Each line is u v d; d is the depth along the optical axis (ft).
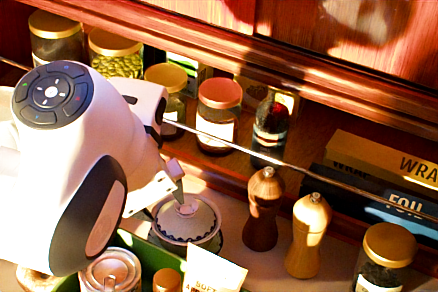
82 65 1.956
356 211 3.487
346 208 3.504
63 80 1.903
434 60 2.815
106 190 1.957
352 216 3.532
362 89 2.893
